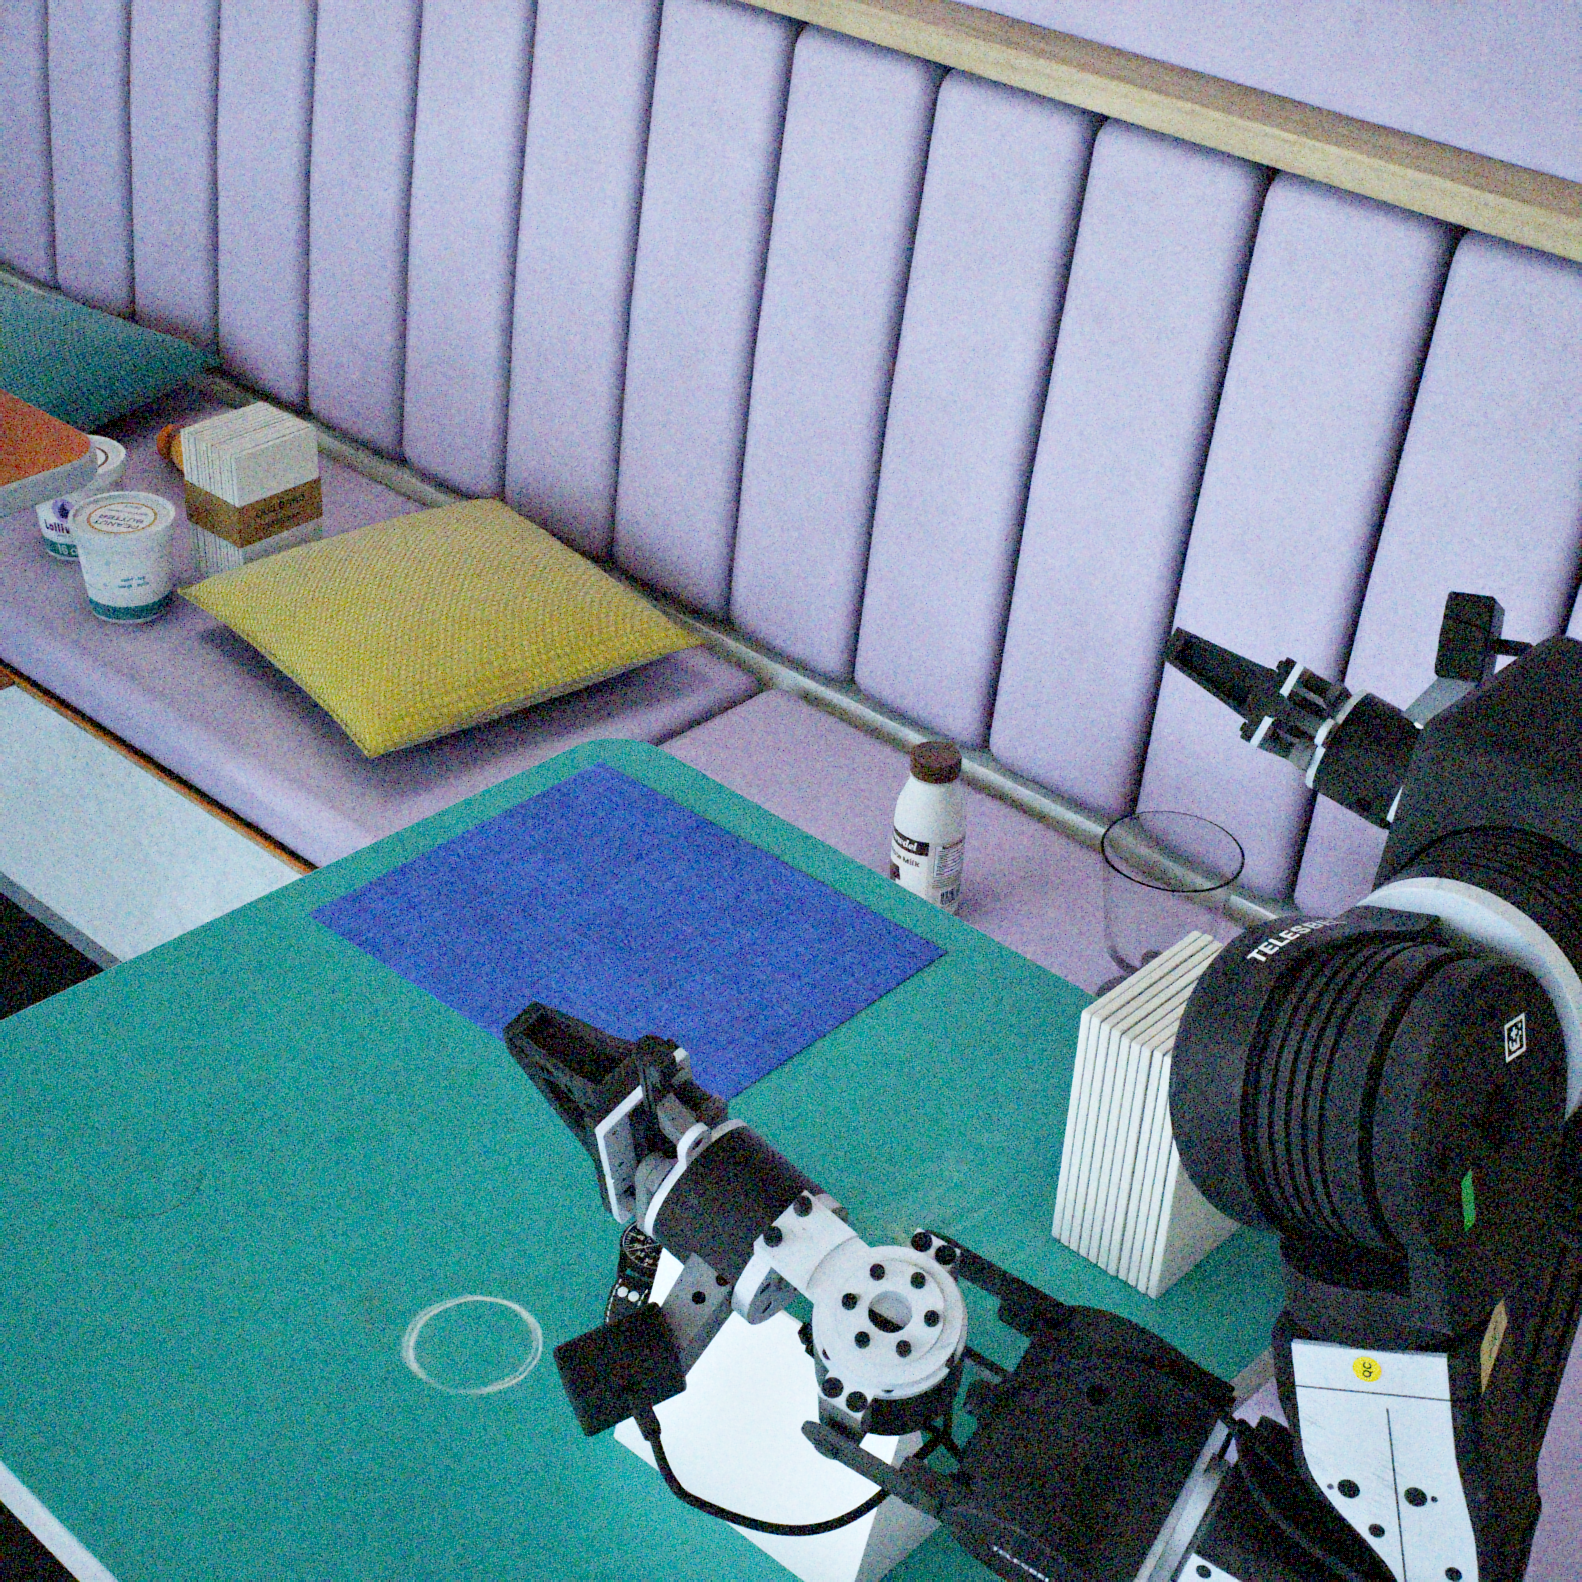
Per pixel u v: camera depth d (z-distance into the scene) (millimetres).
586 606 2331
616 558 2535
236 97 2724
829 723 2345
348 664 2236
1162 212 1982
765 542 2379
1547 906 813
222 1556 1144
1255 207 1942
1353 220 1874
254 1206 1339
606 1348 901
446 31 2475
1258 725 1221
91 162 2944
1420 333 1874
